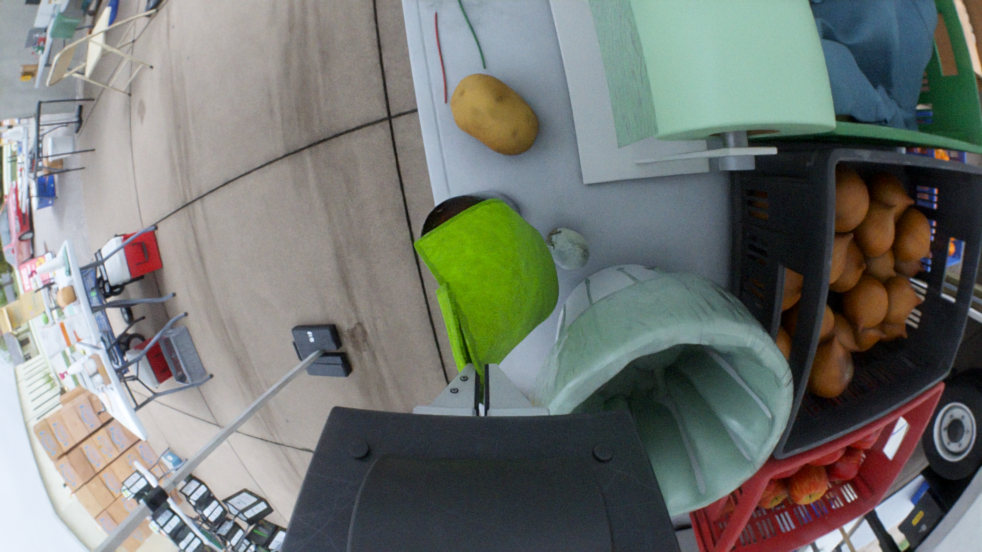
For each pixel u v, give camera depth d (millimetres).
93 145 1476
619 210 349
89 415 2082
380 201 1169
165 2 1004
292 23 1002
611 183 342
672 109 126
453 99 302
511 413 116
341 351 1407
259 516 2056
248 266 1378
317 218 1233
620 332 206
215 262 1424
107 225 1663
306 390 1543
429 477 59
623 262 364
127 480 1835
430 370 1347
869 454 288
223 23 1027
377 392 1441
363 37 994
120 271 1211
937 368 165
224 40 1055
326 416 1574
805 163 175
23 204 1257
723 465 223
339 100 1079
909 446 193
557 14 289
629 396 381
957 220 136
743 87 94
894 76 146
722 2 84
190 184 1319
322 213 1223
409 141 1089
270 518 2383
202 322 1597
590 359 202
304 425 1647
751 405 221
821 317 179
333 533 57
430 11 313
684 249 347
